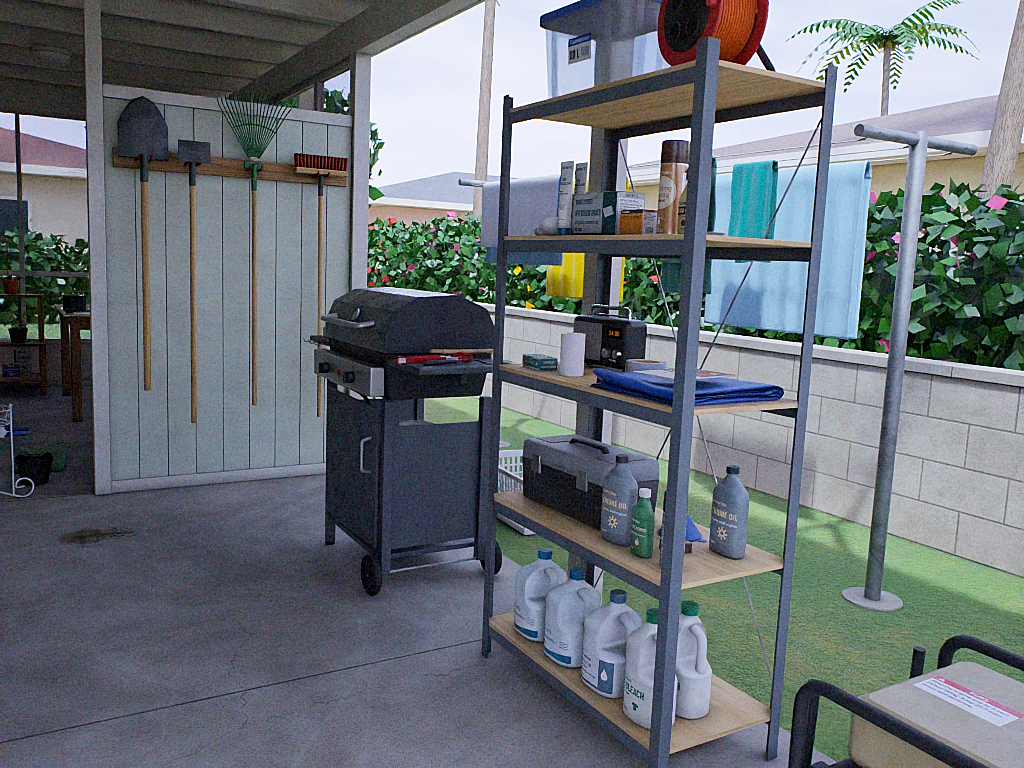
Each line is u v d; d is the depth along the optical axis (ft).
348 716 7.524
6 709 7.404
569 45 7.554
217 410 14.756
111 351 13.777
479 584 10.737
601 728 7.503
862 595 10.869
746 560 6.924
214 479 14.854
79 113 23.746
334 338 11.361
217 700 7.699
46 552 11.213
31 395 22.739
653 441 18.512
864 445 13.961
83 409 21.103
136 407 14.083
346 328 10.952
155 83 23.593
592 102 6.906
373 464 10.224
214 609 9.652
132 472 14.188
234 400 14.881
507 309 23.582
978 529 12.362
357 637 9.095
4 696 7.614
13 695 7.638
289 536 12.257
